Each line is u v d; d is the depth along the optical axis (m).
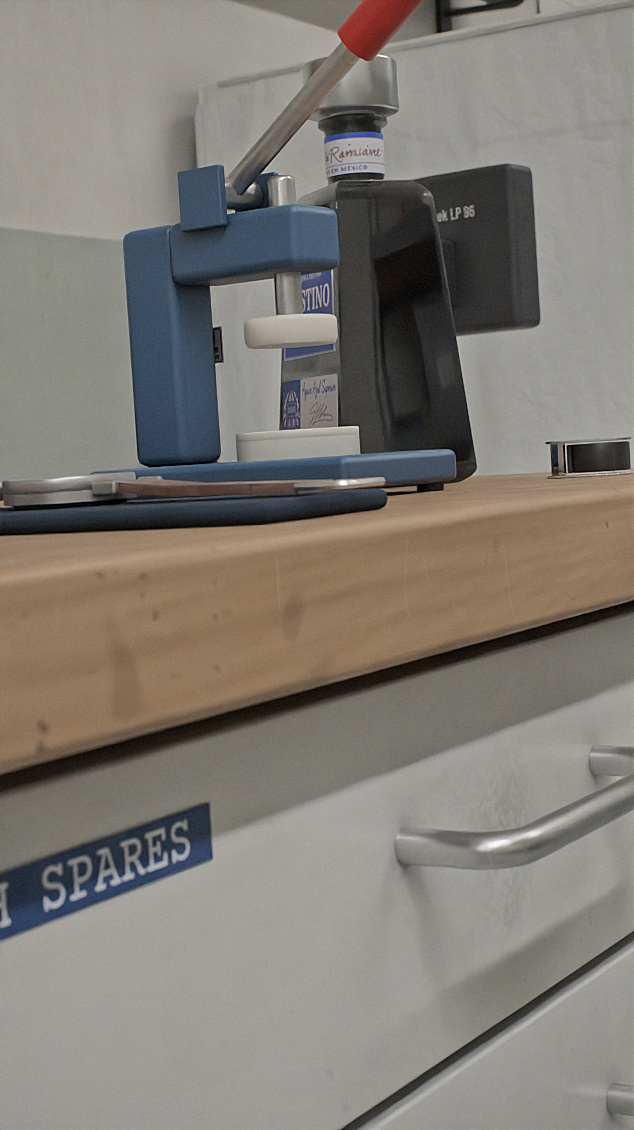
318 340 0.640
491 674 0.530
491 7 1.703
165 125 1.359
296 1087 0.438
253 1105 0.422
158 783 0.394
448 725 0.507
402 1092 0.493
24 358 1.221
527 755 0.549
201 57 1.400
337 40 1.573
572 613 0.530
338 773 0.457
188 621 0.369
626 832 0.613
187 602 0.369
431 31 1.720
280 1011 0.432
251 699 0.389
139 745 0.399
